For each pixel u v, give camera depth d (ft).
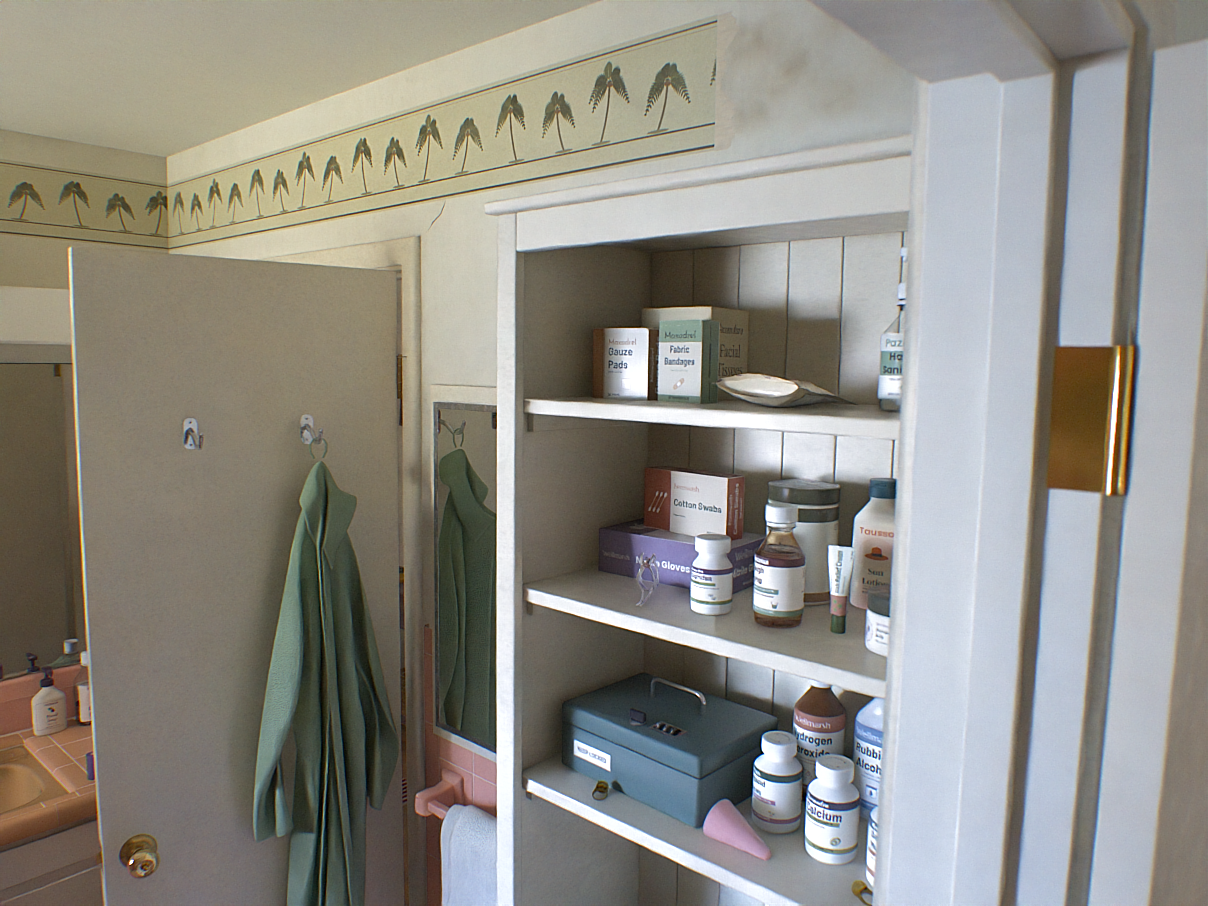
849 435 2.745
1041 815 1.814
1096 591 1.737
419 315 5.832
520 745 3.856
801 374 3.872
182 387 5.147
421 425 5.917
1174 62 1.565
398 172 5.900
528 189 5.087
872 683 2.745
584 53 4.732
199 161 7.887
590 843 4.382
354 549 5.928
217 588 5.377
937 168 1.871
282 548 5.614
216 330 5.240
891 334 3.032
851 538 3.765
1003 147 1.745
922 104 1.899
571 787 3.795
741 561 3.773
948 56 1.694
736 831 3.289
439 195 5.623
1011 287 1.755
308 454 5.668
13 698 7.636
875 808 3.114
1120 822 1.709
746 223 2.867
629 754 3.695
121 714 5.086
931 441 1.922
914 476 1.953
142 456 5.042
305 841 5.556
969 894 1.891
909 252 1.981
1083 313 1.702
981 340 1.836
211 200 7.767
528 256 3.738
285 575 5.642
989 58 1.600
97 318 4.831
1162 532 1.629
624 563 4.019
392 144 5.926
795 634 3.188
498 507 3.780
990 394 1.797
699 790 3.445
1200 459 1.613
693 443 4.289
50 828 6.392
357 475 5.895
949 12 1.395
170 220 8.368
